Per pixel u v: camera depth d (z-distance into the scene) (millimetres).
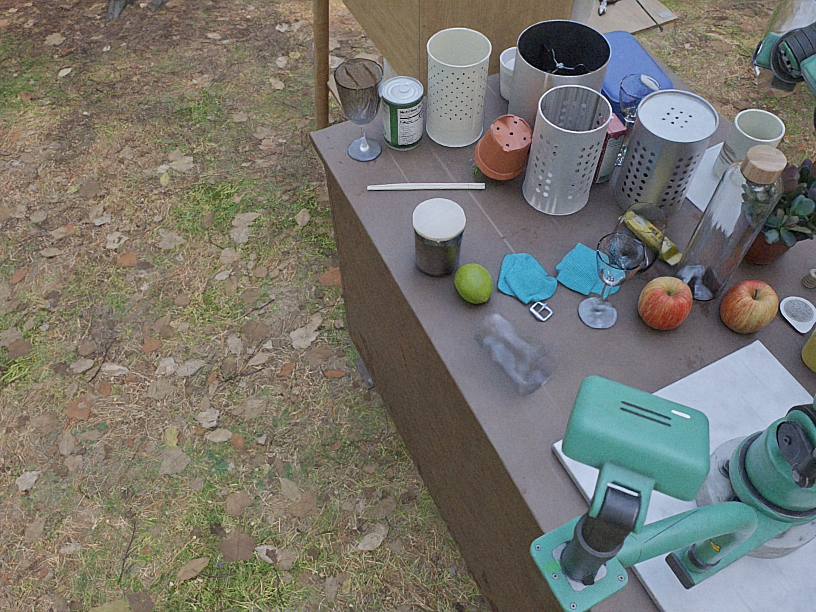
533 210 1208
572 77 1138
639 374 1020
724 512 586
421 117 1260
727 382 992
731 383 991
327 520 1756
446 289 1111
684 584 766
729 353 1039
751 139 1145
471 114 1246
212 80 2776
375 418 1921
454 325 1071
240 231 2315
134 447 1876
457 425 1160
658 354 1039
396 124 1247
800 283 1113
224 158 2518
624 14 1799
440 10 1444
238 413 1931
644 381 1013
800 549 858
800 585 833
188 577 1679
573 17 1713
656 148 1072
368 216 1202
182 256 2254
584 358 1036
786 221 1043
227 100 2703
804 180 1055
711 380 994
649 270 1130
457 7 1457
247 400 1952
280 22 3001
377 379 1736
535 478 929
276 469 1836
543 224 1189
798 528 827
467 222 1193
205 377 1998
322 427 1905
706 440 458
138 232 2315
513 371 1024
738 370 1003
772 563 848
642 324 1070
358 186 1244
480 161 1203
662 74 1303
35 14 3046
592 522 465
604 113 1113
